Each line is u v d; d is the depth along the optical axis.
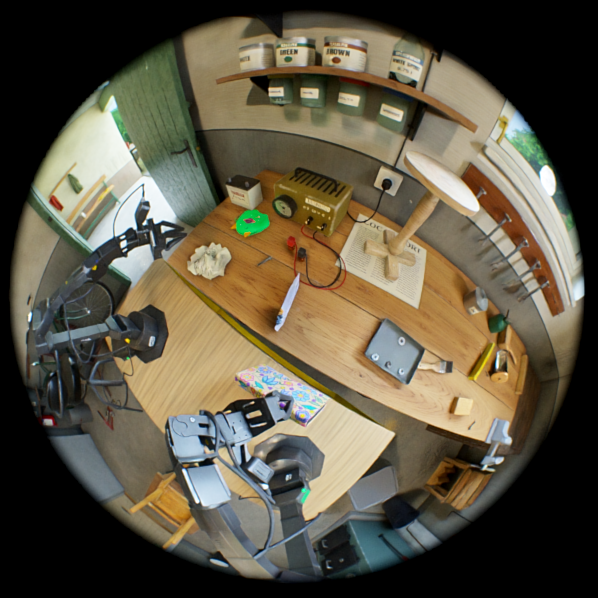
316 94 0.249
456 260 0.554
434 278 0.547
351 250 0.570
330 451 0.375
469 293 0.488
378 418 1.096
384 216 0.649
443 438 0.938
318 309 0.501
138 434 0.897
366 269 0.546
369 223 0.619
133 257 1.605
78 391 0.364
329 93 0.300
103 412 0.879
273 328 0.480
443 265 0.571
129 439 0.840
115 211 2.053
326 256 0.563
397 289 0.523
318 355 0.456
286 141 0.559
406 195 0.504
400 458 0.925
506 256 0.307
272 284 0.526
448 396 0.392
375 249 0.538
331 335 0.475
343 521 0.604
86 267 0.194
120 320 0.355
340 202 0.457
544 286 0.179
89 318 0.992
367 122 0.347
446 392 0.398
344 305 0.506
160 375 0.435
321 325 0.485
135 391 0.400
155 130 0.524
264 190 0.683
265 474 0.159
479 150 0.181
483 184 0.246
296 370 1.121
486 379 0.391
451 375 0.418
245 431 0.203
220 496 0.080
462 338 0.463
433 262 0.573
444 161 0.303
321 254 0.565
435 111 0.184
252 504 0.753
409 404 0.397
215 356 0.471
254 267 0.545
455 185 0.228
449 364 0.423
